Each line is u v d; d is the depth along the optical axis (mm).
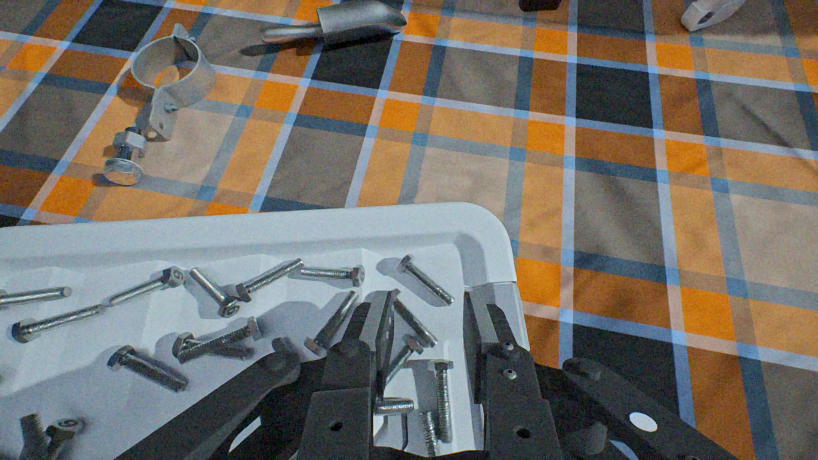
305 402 88
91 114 379
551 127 370
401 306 159
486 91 389
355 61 407
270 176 349
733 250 316
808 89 386
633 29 424
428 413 145
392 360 152
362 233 170
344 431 63
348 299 161
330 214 174
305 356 159
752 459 256
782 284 304
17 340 152
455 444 145
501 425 64
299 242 170
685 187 341
